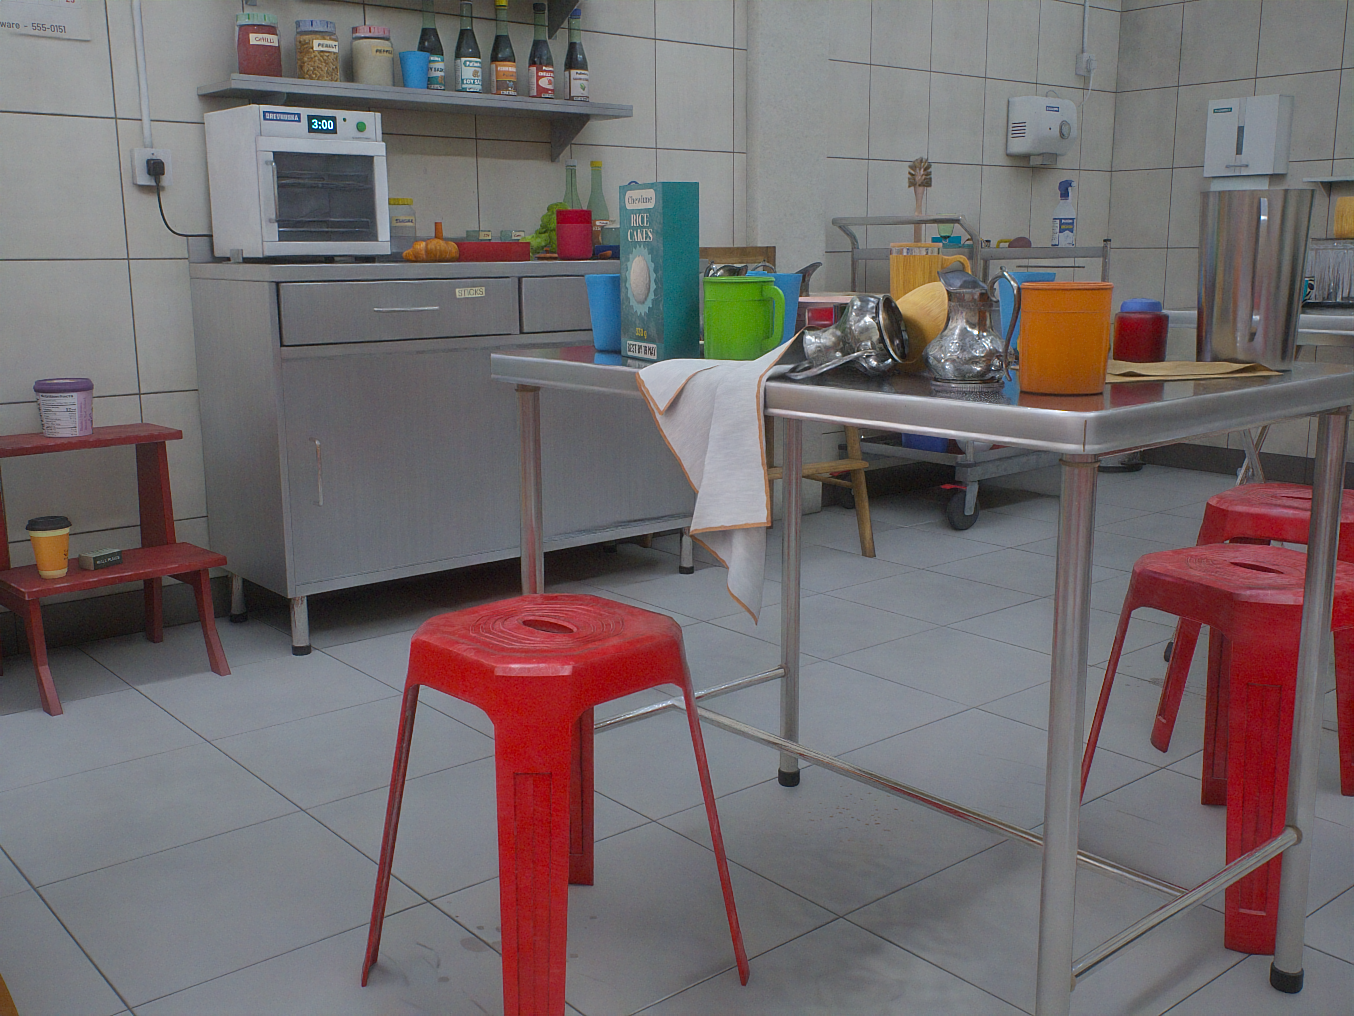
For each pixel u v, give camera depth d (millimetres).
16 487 2931
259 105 2848
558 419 3320
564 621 1593
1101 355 1236
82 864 1972
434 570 3124
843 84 4370
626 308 1673
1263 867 1707
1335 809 2140
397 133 3387
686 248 1580
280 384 2819
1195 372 1415
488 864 1960
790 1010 1585
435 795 2206
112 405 3035
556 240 3364
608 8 3741
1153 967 1678
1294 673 1695
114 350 3021
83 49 2894
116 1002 1613
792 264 4255
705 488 1425
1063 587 1182
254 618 3262
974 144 4835
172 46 3010
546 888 1433
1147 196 5298
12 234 2855
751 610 1427
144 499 2987
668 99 3921
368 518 3000
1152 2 5184
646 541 3982
